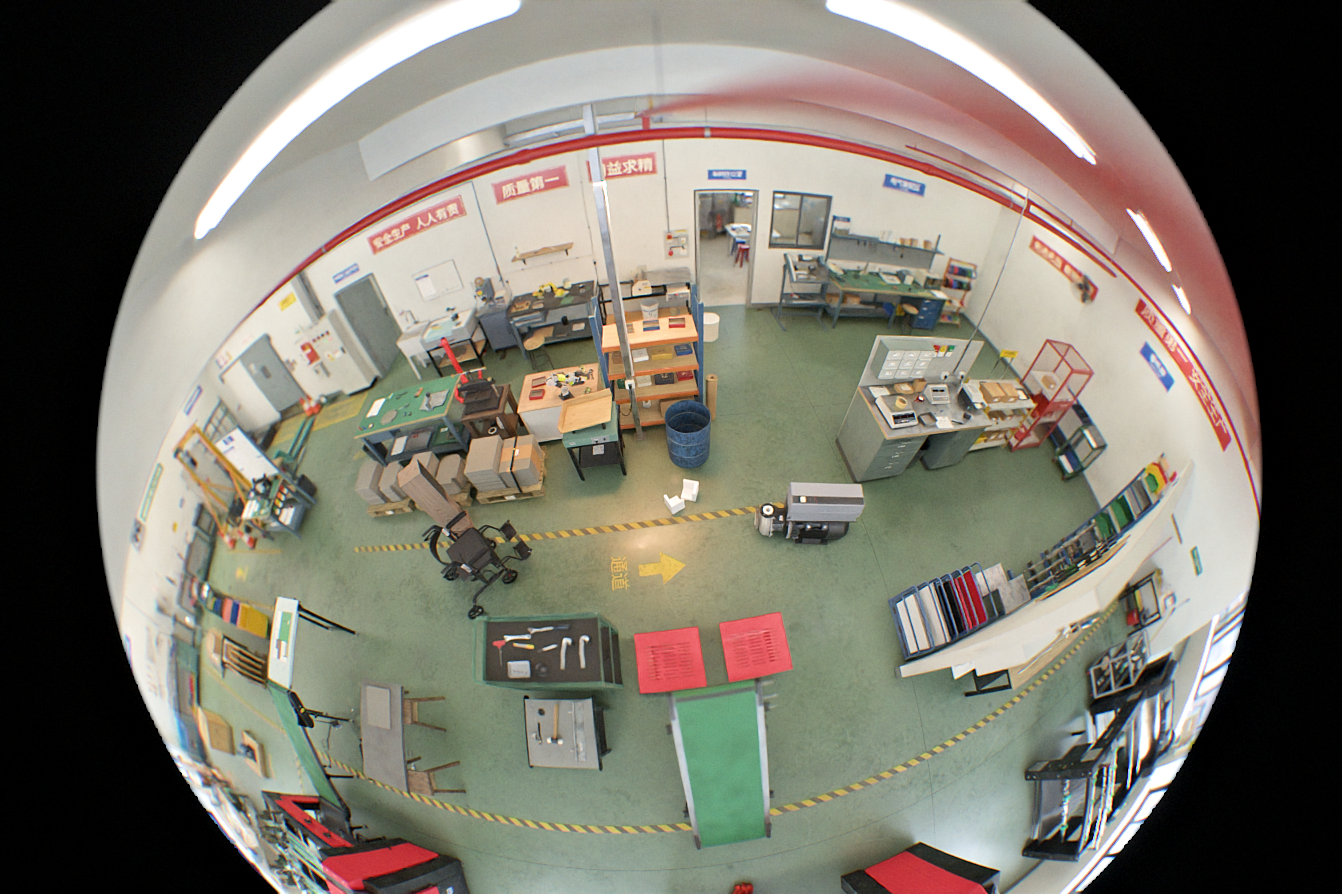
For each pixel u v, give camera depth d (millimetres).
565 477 3930
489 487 3658
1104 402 2804
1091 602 789
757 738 1794
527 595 3165
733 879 1583
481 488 3652
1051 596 1668
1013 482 3579
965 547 3169
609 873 1634
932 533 3310
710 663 2785
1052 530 3098
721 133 1573
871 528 3409
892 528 3389
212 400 3403
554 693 2640
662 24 591
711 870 1659
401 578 3222
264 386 4338
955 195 3762
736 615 3017
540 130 2849
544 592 3184
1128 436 2360
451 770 2097
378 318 5147
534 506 3729
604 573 3289
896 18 194
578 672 2050
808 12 370
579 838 1845
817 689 2578
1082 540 2468
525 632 2199
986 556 3071
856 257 4986
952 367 3185
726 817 1699
